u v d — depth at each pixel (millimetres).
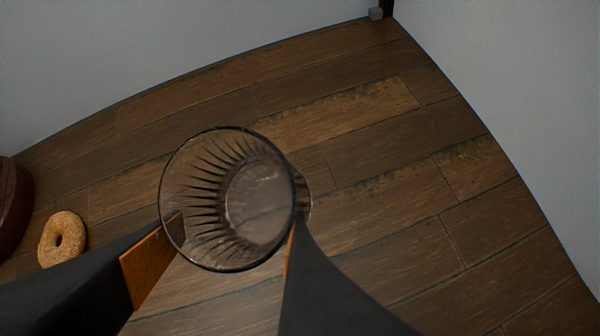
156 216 367
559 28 210
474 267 292
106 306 83
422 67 431
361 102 411
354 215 338
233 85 457
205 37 444
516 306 264
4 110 389
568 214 265
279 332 61
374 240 321
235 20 438
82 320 71
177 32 420
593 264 244
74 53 375
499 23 277
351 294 72
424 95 405
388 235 322
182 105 452
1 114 392
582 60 200
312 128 400
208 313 304
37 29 322
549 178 282
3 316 54
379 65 442
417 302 285
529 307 260
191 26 420
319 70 450
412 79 422
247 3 420
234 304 306
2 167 393
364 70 440
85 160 429
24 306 58
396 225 326
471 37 332
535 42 241
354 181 357
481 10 295
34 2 295
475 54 338
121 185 396
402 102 404
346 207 343
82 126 467
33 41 331
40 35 330
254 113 425
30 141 460
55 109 435
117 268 92
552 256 280
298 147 389
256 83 453
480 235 306
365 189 351
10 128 419
